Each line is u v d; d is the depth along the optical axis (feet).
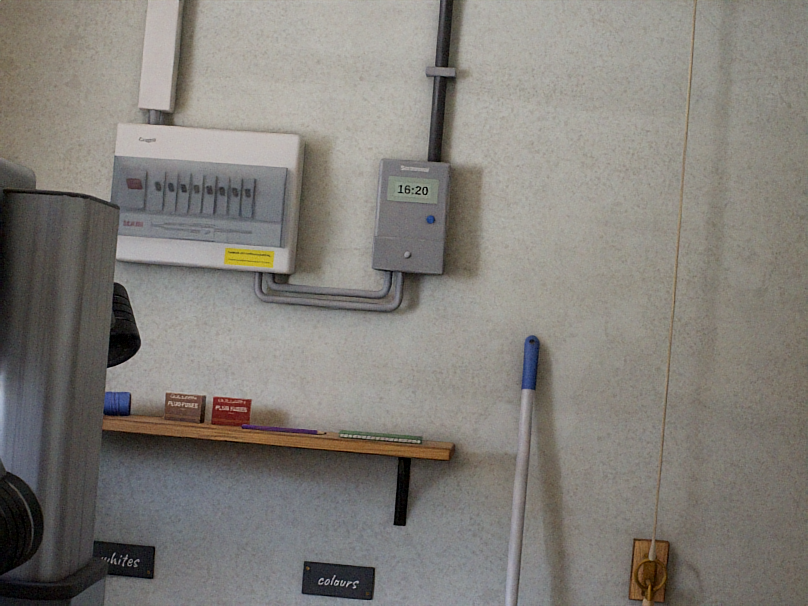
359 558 9.931
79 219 5.897
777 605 9.768
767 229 9.802
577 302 9.868
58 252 5.864
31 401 5.859
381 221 9.730
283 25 10.004
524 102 9.904
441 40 9.851
